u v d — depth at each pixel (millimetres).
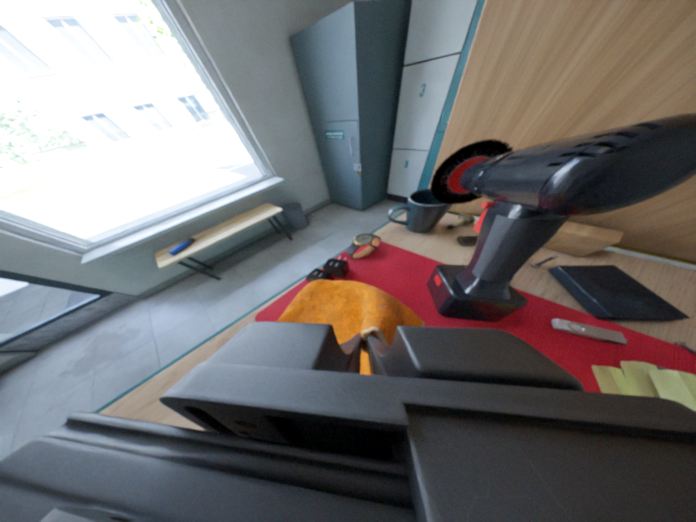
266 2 913
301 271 1498
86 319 1437
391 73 1095
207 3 813
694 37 129
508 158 136
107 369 1164
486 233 160
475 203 357
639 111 167
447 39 885
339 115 1235
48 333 1337
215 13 843
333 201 2239
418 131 1294
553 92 186
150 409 222
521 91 198
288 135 1416
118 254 1247
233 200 1379
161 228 1232
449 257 311
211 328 1252
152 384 243
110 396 1040
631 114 171
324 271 276
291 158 1560
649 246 252
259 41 988
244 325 284
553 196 95
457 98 235
